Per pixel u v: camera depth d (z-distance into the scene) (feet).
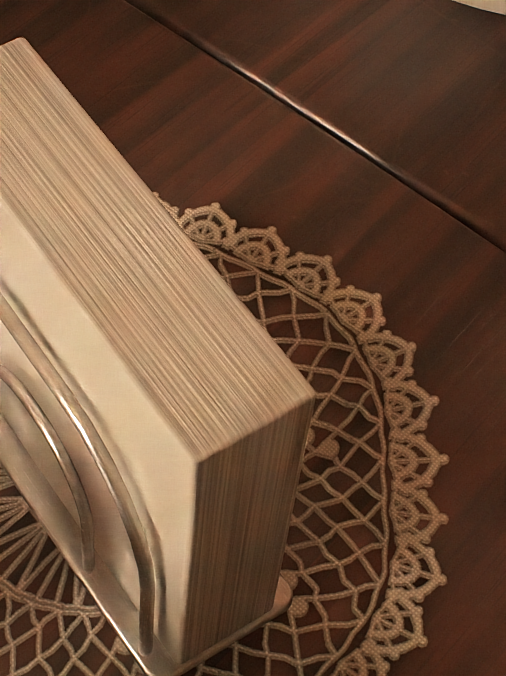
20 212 1.323
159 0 2.103
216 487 1.251
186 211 1.881
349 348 1.781
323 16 2.106
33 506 1.619
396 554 1.631
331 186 1.927
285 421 1.238
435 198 1.935
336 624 1.579
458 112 2.018
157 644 1.538
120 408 1.294
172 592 1.414
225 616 1.495
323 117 1.996
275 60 2.049
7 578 1.589
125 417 1.294
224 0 2.111
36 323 1.398
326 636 1.571
